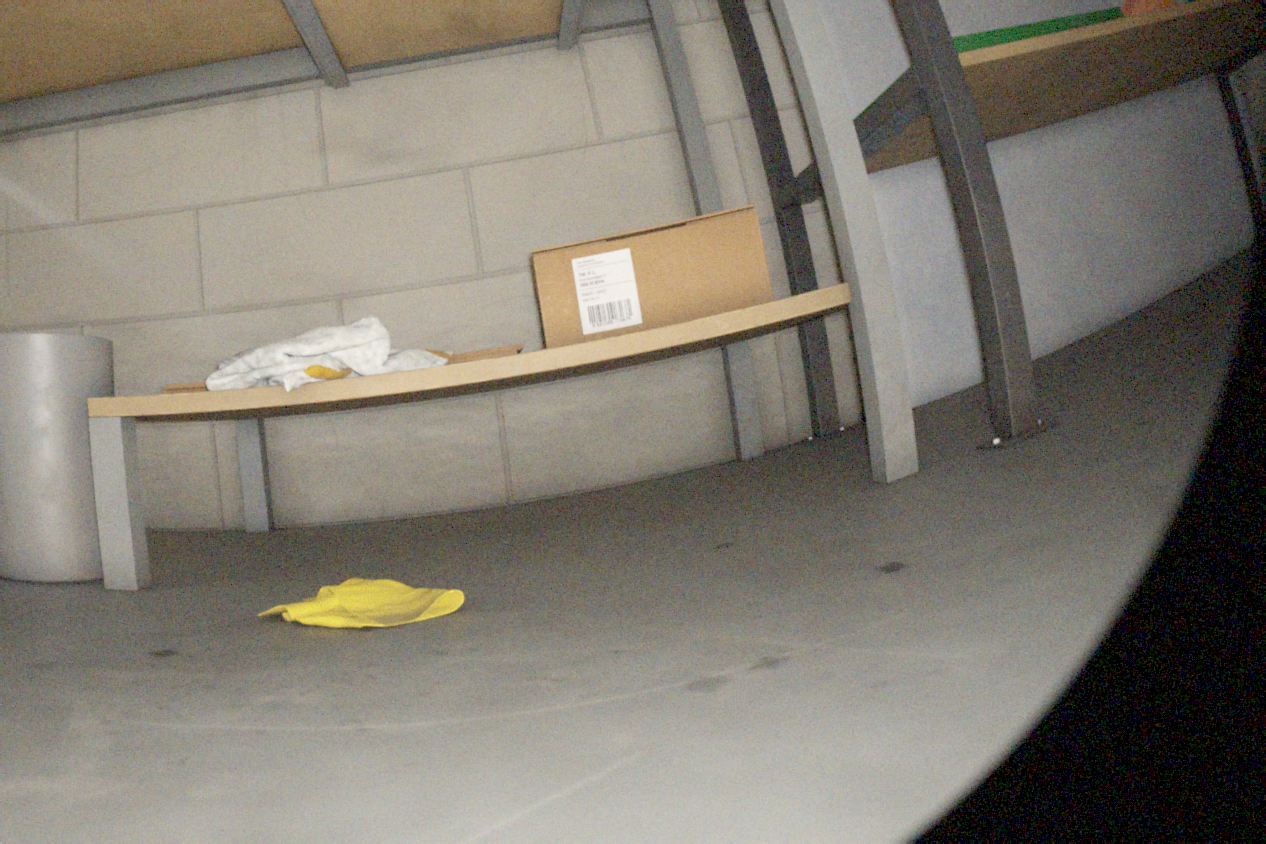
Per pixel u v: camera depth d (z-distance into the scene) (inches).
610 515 37.13
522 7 52.29
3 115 65.83
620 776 9.26
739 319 29.96
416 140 59.66
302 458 53.15
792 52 32.96
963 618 10.20
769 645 13.25
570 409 51.02
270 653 20.11
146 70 63.62
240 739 13.22
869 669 10.02
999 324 24.35
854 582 15.30
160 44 59.90
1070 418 21.43
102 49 59.55
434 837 8.36
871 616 12.58
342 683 16.81
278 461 53.35
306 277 57.65
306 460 53.05
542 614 20.88
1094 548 9.69
